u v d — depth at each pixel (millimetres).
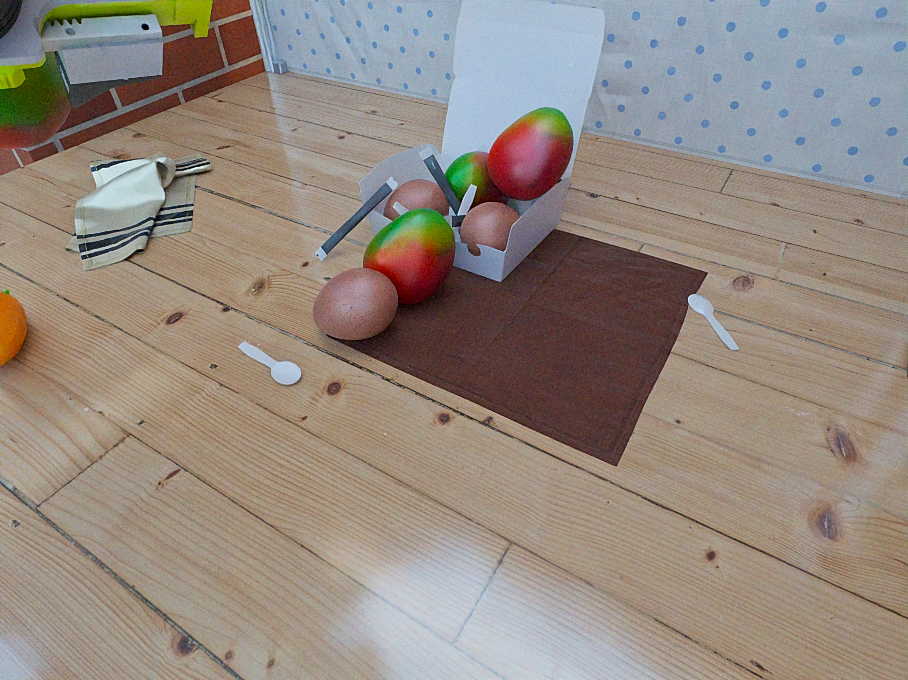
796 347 481
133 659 313
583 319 512
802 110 659
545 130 521
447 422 430
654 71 719
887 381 450
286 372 472
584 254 588
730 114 701
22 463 412
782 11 616
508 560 350
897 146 632
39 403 455
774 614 323
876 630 315
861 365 464
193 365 482
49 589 343
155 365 483
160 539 365
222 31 1026
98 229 639
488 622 323
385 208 592
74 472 405
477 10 601
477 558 351
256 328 516
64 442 425
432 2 821
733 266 568
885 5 571
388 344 494
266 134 836
